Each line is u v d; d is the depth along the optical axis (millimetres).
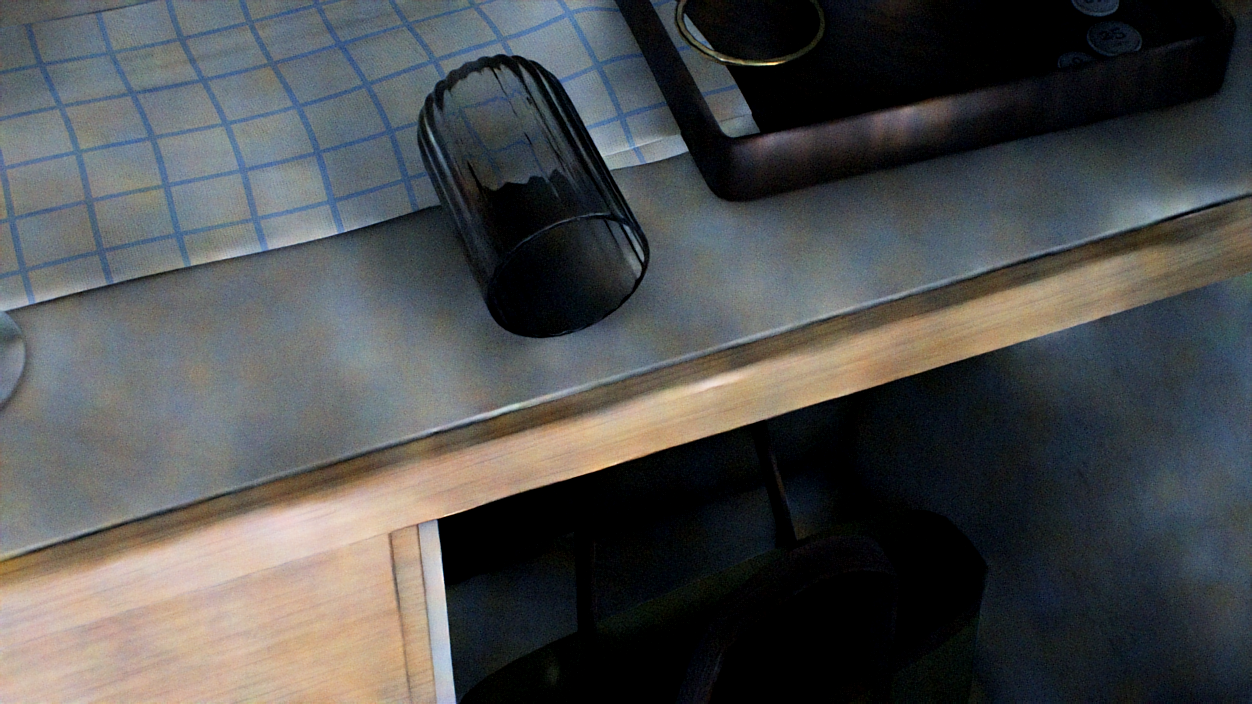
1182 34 972
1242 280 1182
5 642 788
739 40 971
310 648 886
